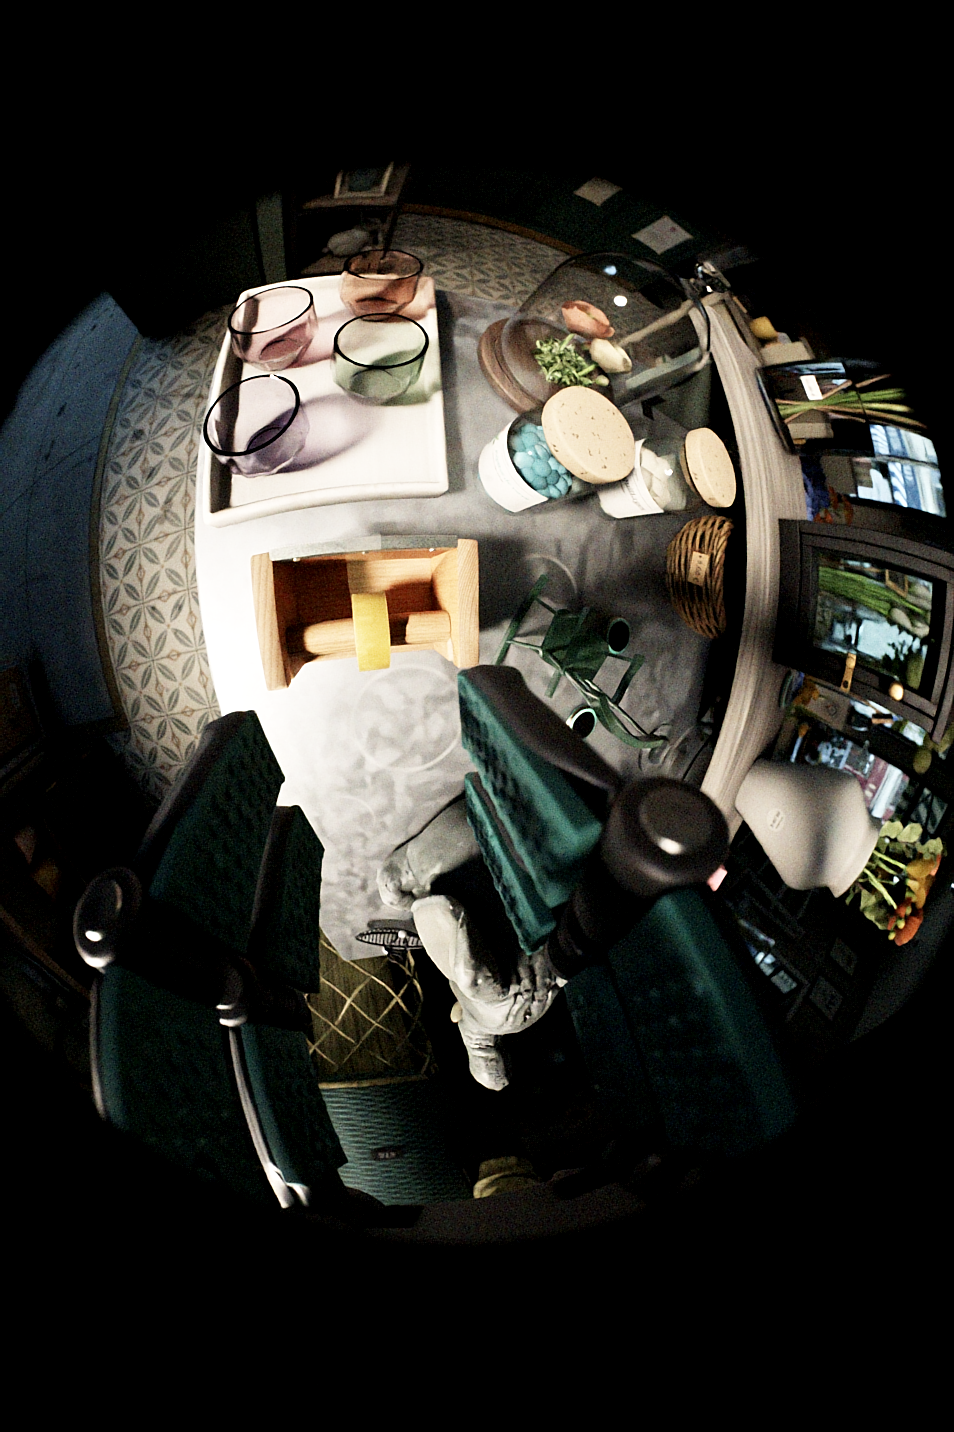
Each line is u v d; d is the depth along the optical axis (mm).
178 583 665
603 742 366
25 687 368
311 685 236
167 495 539
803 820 156
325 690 241
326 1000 607
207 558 172
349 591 204
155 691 735
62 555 387
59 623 464
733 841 2351
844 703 1056
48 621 428
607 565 282
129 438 362
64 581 429
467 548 159
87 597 510
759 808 218
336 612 206
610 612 303
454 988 192
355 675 245
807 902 1136
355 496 181
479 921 212
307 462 167
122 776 748
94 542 455
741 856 1717
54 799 351
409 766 290
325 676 237
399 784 293
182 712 796
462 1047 852
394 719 269
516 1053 889
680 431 245
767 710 221
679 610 302
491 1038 173
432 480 200
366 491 178
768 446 112
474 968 153
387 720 267
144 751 770
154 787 820
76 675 561
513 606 267
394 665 253
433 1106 267
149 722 753
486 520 232
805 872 136
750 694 191
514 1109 667
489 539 239
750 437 111
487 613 262
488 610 261
